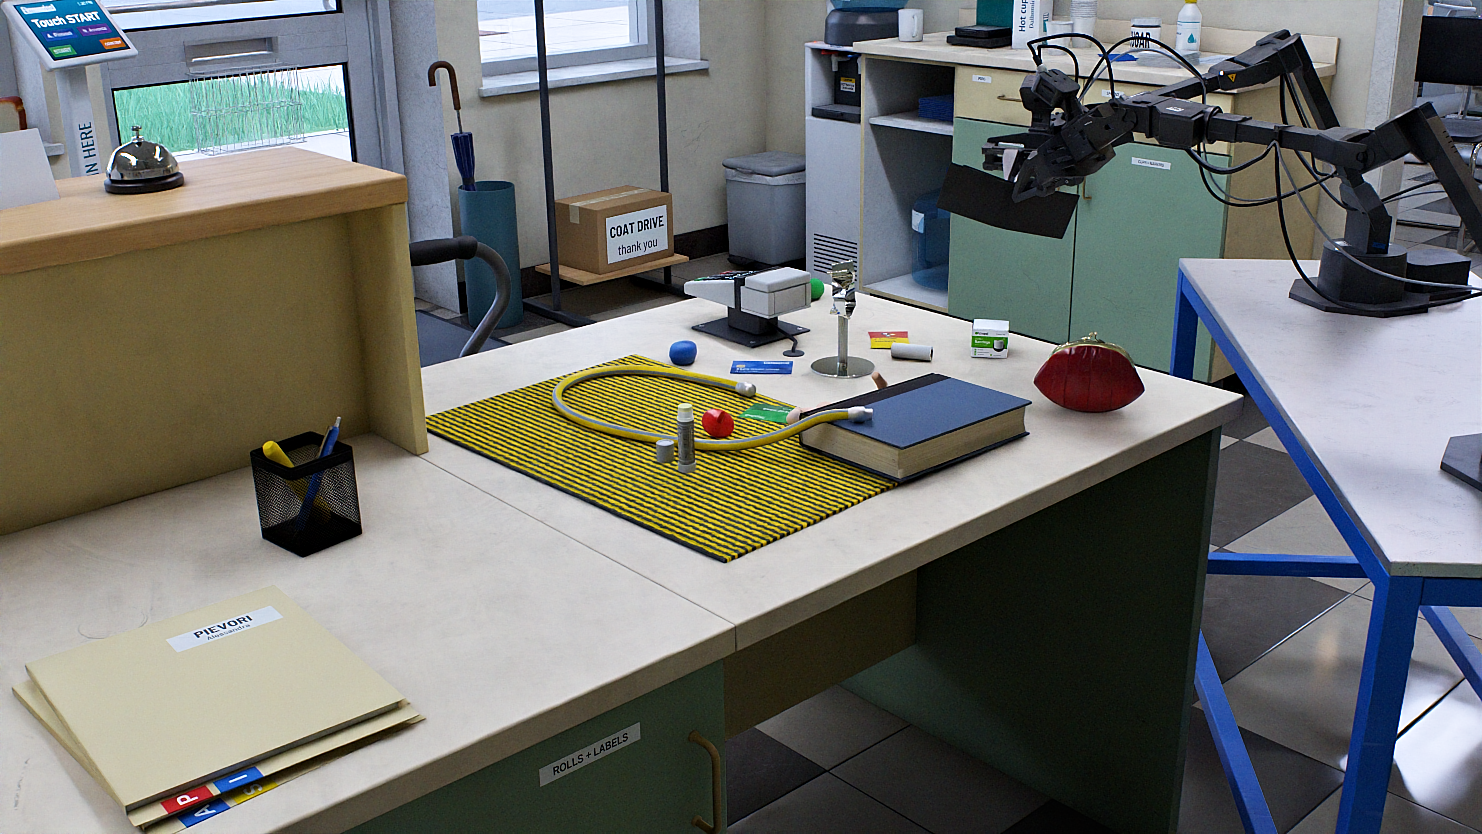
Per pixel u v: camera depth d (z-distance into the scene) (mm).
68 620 1361
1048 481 1637
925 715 2478
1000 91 4151
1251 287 2299
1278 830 2206
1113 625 2119
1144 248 3917
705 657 1320
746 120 5614
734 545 1486
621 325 2238
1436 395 1814
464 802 1190
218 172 1677
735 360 2066
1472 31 5526
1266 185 3822
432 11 4617
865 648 2363
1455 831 2188
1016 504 1597
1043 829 2224
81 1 3675
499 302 2485
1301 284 2279
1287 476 3505
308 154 1776
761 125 5673
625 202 4820
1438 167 1544
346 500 1511
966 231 4376
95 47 3626
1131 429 1785
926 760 2408
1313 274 2368
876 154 4683
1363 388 1843
